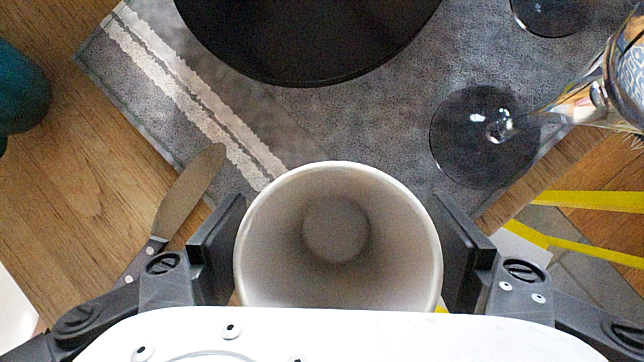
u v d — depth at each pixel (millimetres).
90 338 64
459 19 181
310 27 165
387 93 185
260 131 192
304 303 128
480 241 77
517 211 180
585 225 1009
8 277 452
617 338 55
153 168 204
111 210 206
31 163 214
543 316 56
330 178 115
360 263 168
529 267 72
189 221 200
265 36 168
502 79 178
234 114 194
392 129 184
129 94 202
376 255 156
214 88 196
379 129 185
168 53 199
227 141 194
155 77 200
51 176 212
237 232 107
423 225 94
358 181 113
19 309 451
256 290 107
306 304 128
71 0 213
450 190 180
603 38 173
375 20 162
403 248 122
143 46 201
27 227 213
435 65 182
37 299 211
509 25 178
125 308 69
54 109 213
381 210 138
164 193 203
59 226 210
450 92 181
